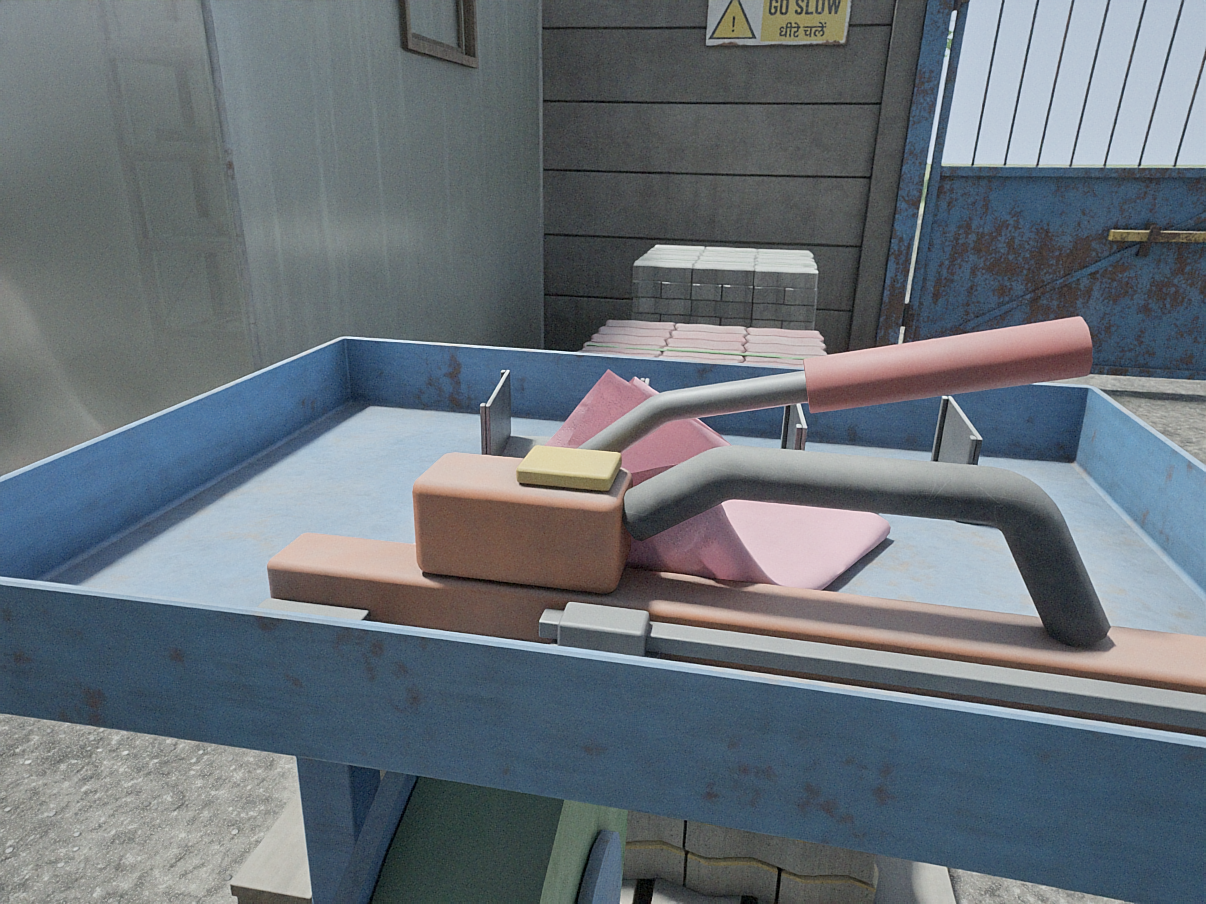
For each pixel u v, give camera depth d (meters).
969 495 0.304
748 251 3.549
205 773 1.401
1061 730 0.235
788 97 3.674
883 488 0.309
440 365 0.665
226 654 0.286
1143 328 3.709
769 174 3.794
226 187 1.661
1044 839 0.248
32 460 1.991
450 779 0.287
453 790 0.489
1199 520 0.427
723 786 0.264
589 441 0.370
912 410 0.603
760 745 0.256
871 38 3.539
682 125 3.794
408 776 0.485
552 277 4.162
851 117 3.650
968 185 3.647
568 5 3.723
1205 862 0.240
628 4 3.675
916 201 3.664
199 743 1.469
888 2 3.484
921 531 0.479
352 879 0.440
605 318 4.175
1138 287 3.658
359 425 0.636
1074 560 0.307
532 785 0.280
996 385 0.321
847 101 3.635
